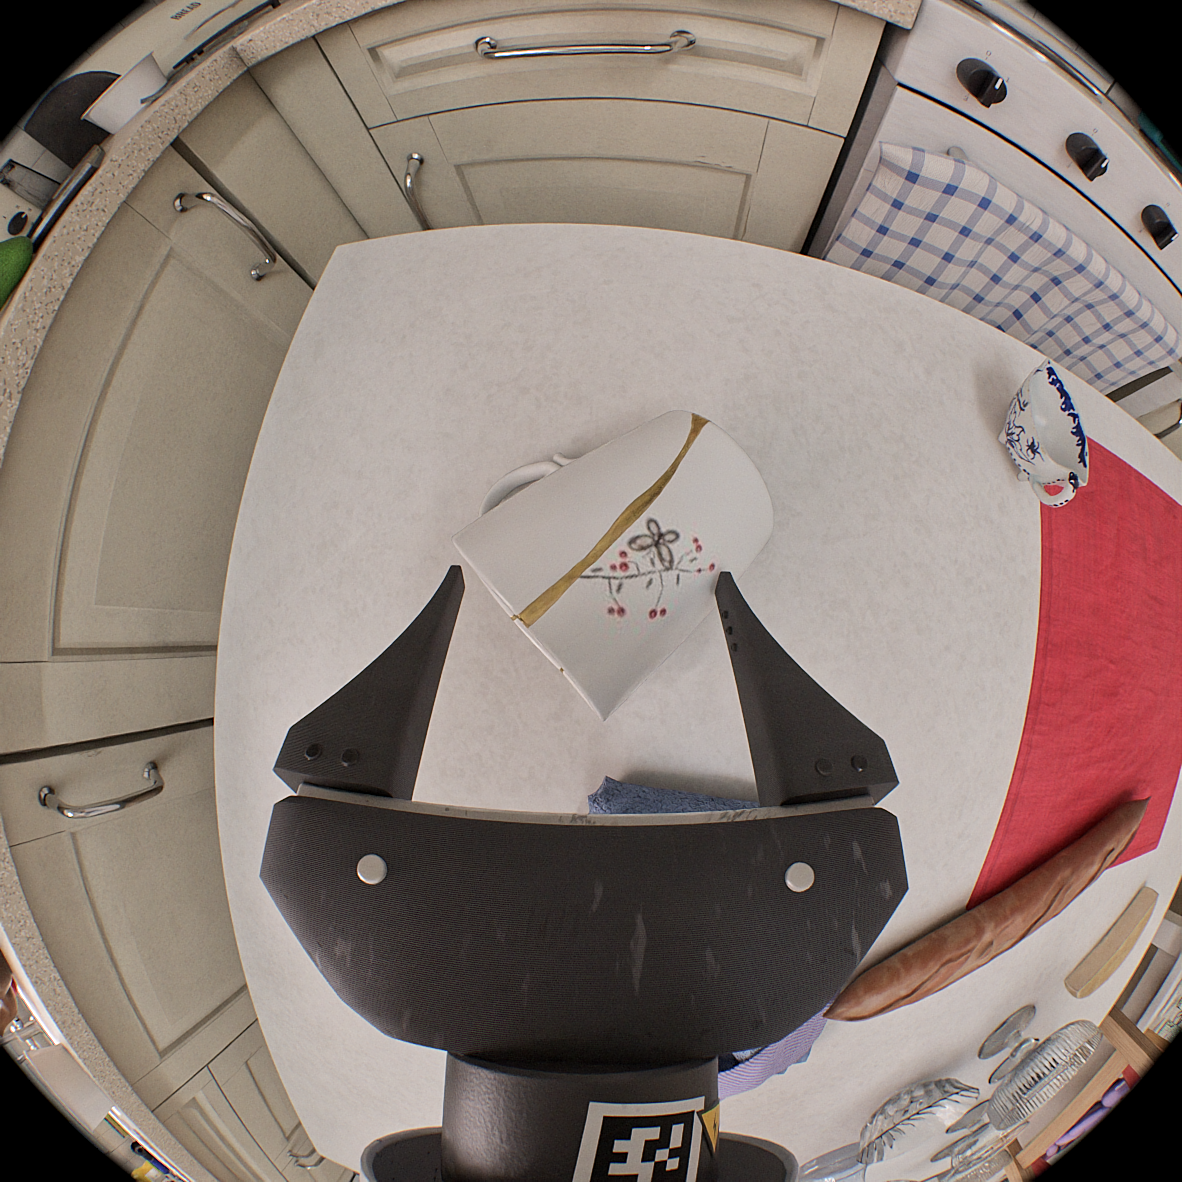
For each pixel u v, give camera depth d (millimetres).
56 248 87
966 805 191
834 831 75
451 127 283
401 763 96
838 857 71
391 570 231
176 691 331
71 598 209
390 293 245
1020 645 194
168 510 302
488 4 138
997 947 148
